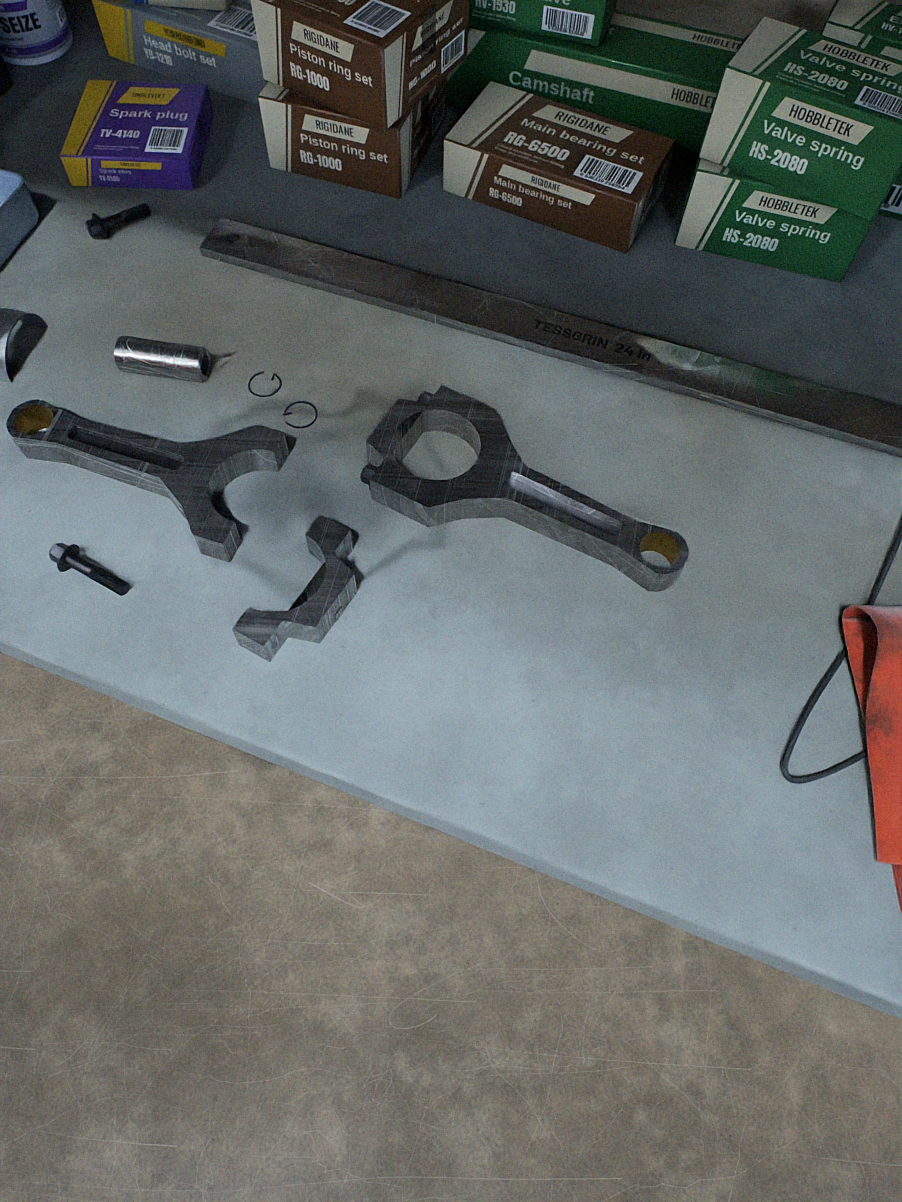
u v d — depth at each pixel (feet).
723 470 1.862
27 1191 1.831
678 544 1.687
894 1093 1.948
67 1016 1.989
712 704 1.607
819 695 1.600
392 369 1.979
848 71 1.833
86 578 1.707
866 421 1.889
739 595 1.718
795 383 1.937
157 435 1.877
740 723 1.590
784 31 1.899
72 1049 1.958
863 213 1.923
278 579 1.715
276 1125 1.896
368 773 1.533
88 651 1.633
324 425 1.899
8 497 1.794
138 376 1.955
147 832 2.189
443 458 1.863
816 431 1.901
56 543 1.688
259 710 1.584
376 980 2.037
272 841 2.184
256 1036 1.977
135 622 1.664
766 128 1.891
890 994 1.379
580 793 1.523
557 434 1.900
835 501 1.829
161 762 2.275
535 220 2.215
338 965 2.051
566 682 1.622
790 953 1.405
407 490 1.734
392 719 1.581
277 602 1.690
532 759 1.551
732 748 1.567
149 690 1.599
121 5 2.363
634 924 2.107
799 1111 1.928
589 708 1.599
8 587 1.694
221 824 2.202
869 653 1.626
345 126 2.122
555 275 2.134
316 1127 1.896
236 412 1.912
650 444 1.892
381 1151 1.877
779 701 1.612
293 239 2.135
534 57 2.238
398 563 1.737
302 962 2.052
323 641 1.653
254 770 2.270
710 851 1.480
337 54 1.977
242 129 2.380
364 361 1.989
